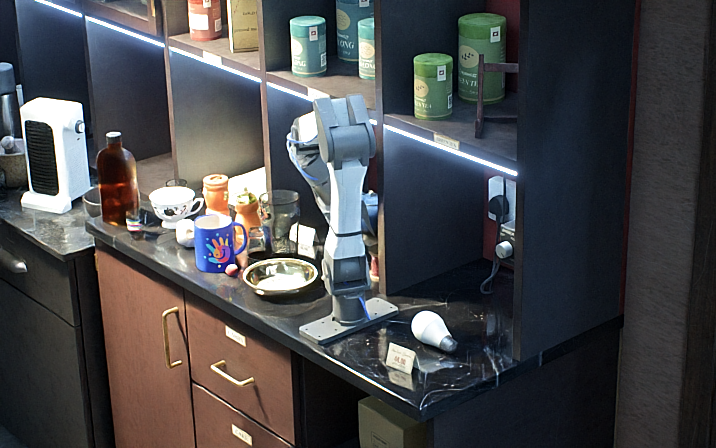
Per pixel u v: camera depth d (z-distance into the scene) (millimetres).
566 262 2632
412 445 2758
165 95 3773
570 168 2561
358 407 2838
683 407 2727
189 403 3167
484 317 2796
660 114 2593
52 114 3451
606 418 2864
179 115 3360
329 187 2887
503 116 2675
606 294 2741
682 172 2590
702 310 2625
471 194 2973
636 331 2787
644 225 2696
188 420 3193
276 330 2776
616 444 2917
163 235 3203
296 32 2939
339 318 2755
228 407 3035
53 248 3326
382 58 2702
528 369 2647
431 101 2684
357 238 2705
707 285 2600
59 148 3482
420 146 2835
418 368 2613
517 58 2812
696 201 2583
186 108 3367
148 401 3322
